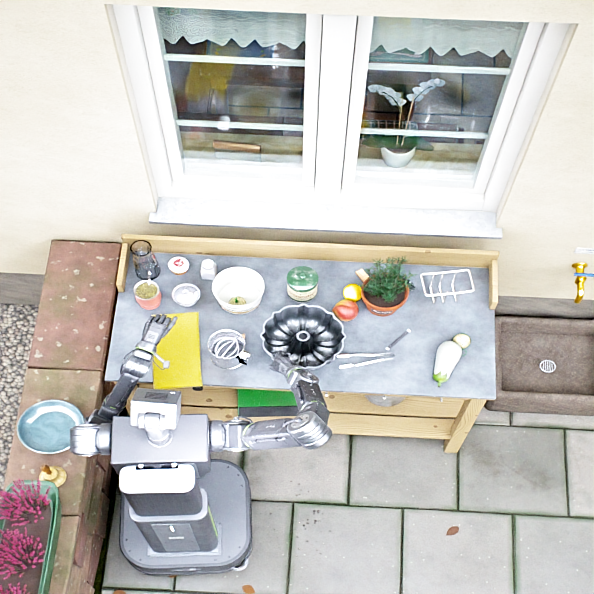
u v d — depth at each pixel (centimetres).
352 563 434.9
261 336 373.7
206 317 387.6
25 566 345.8
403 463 452.7
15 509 356.0
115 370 378.6
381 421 437.6
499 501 446.1
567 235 394.6
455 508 444.7
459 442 439.2
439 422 437.6
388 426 436.7
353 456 453.9
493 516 443.4
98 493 421.3
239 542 413.6
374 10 281.6
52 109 333.3
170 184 387.3
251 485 448.3
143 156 359.4
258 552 436.5
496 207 391.2
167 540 385.3
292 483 448.7
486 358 381.3
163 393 322.1
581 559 436.3
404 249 387.6
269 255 396.4
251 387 376.8
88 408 387.1
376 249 387.6
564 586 431.7
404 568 434.1
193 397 441.6
